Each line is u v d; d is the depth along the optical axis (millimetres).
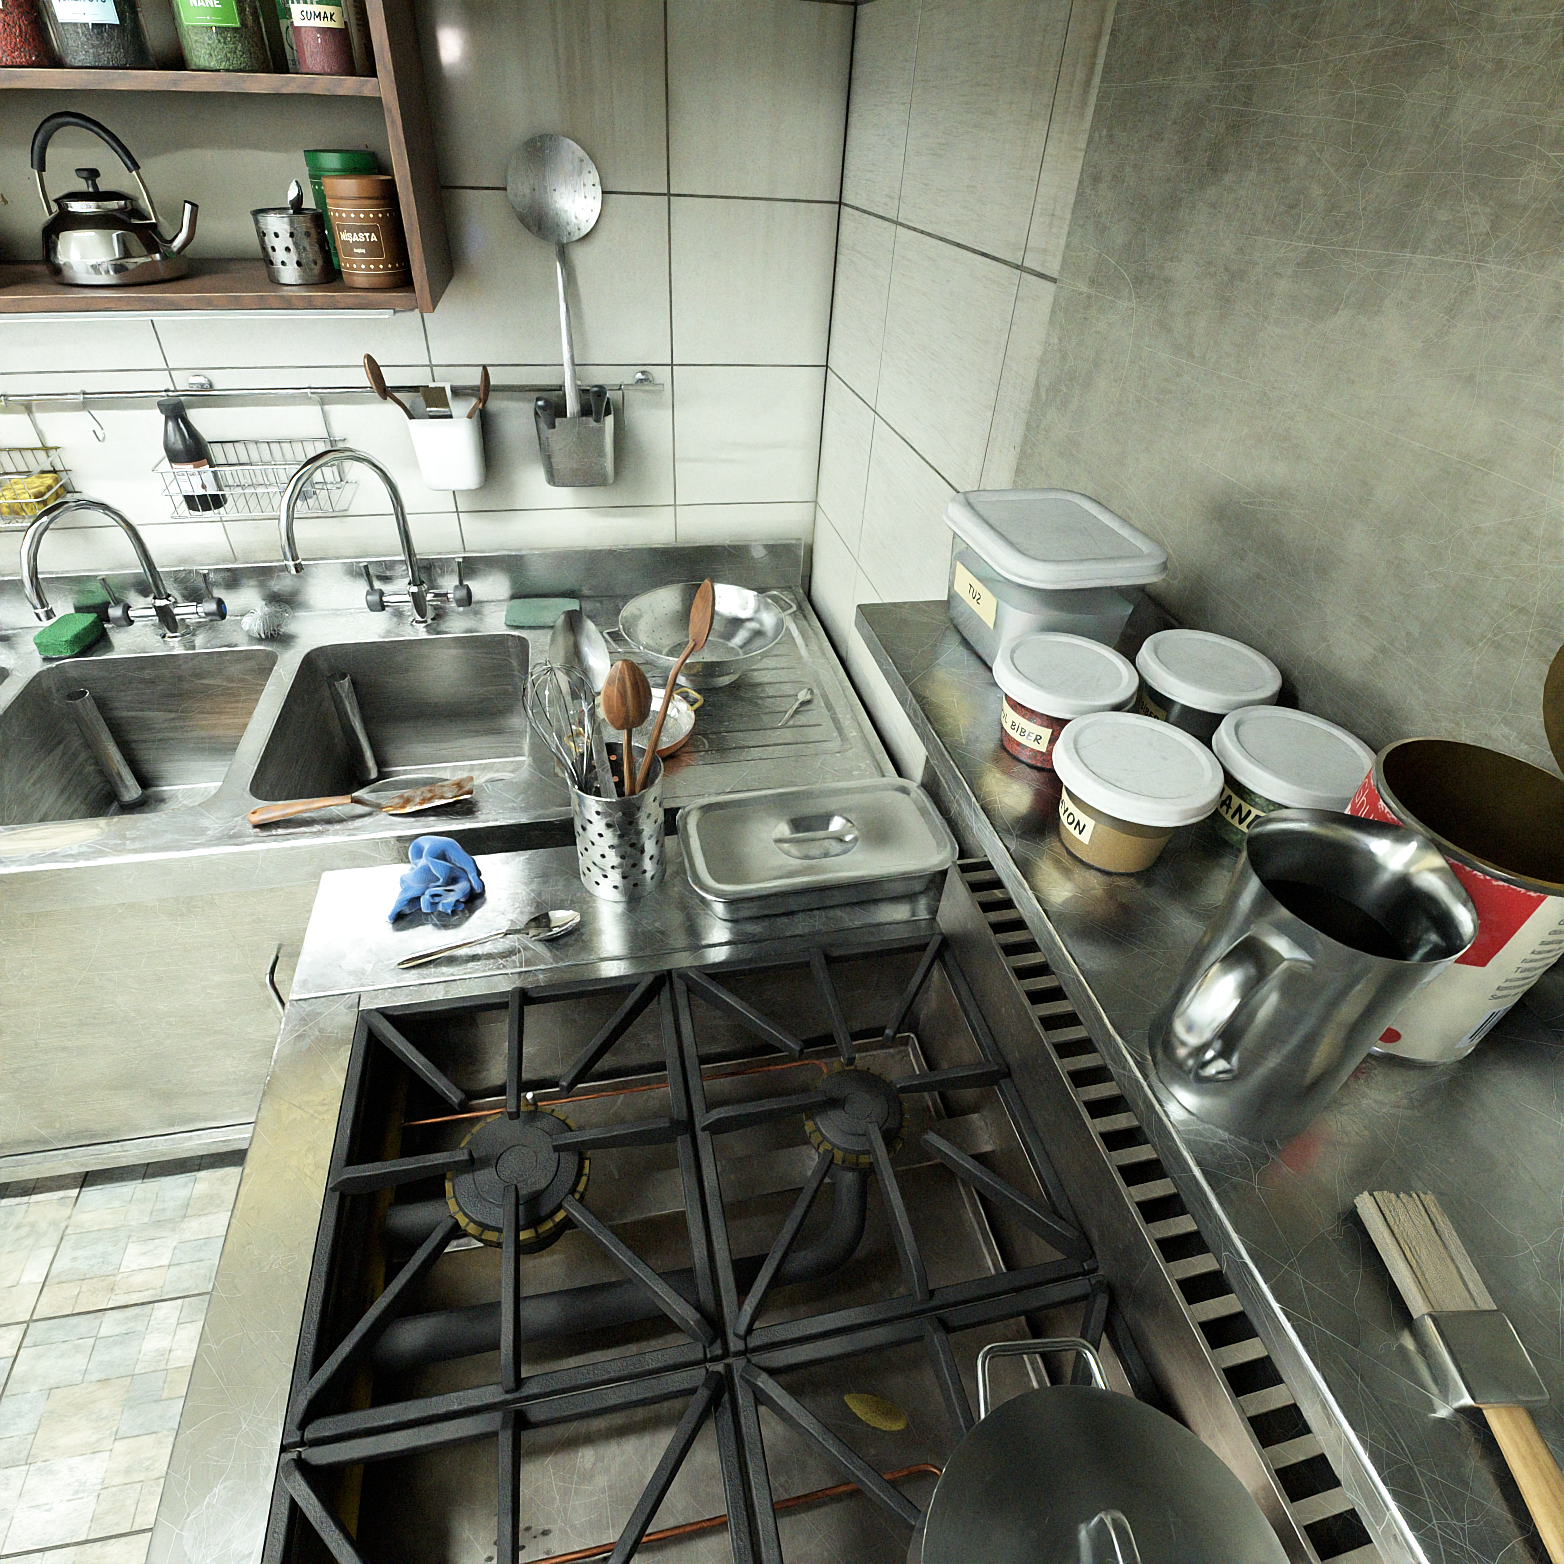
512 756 1699
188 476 1288
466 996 881
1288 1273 309
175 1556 527
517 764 1689
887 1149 801
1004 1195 731
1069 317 758
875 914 1009
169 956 1199
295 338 1313
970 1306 676
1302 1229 322
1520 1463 257
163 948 1187
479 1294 853
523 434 1479
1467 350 417
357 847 1106
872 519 1359
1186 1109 361
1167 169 614
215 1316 639
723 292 1405
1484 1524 251
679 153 1271
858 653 1500
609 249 1331
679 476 1585
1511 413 400
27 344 1237
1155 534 673
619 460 1543
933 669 636
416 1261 658
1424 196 429
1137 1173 738
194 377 1310
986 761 549
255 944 1190
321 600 1545
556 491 1553
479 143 1211
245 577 1488
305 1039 833
